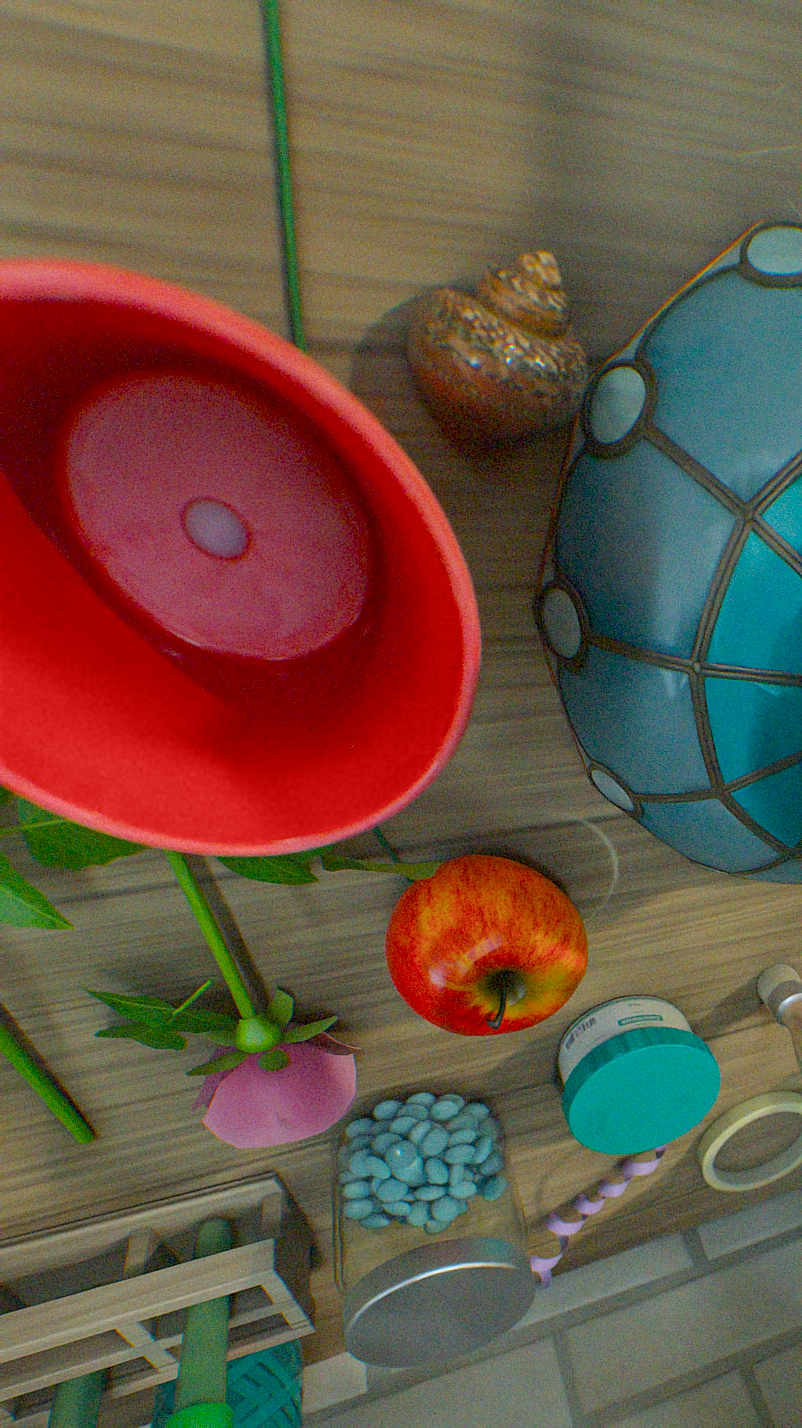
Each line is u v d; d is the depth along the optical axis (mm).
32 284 121
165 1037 286
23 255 175
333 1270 436
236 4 166
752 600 236
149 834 176
